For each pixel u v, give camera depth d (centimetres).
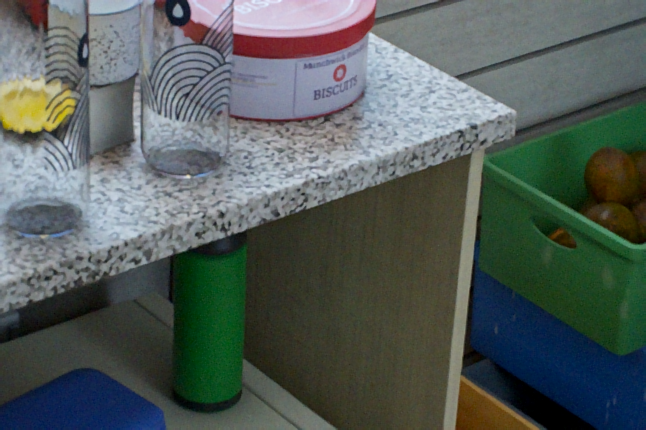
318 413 225.8
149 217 164.7
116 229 162.7
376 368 214.1
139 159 173.8
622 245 244.8
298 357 225.9
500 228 264.0
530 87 274.5
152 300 228.7
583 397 267.9
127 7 189.5
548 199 253.8
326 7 183.6
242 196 168.8
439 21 256.6
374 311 211.4
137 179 170.5
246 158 175.1
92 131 172.9
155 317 226.0
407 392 210.7
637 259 244.5
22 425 192.9
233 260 200.7
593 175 261.3
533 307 270.4
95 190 168.4
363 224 208.6
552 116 280.4
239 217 168.3
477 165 192.5
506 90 271.4
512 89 272.1
